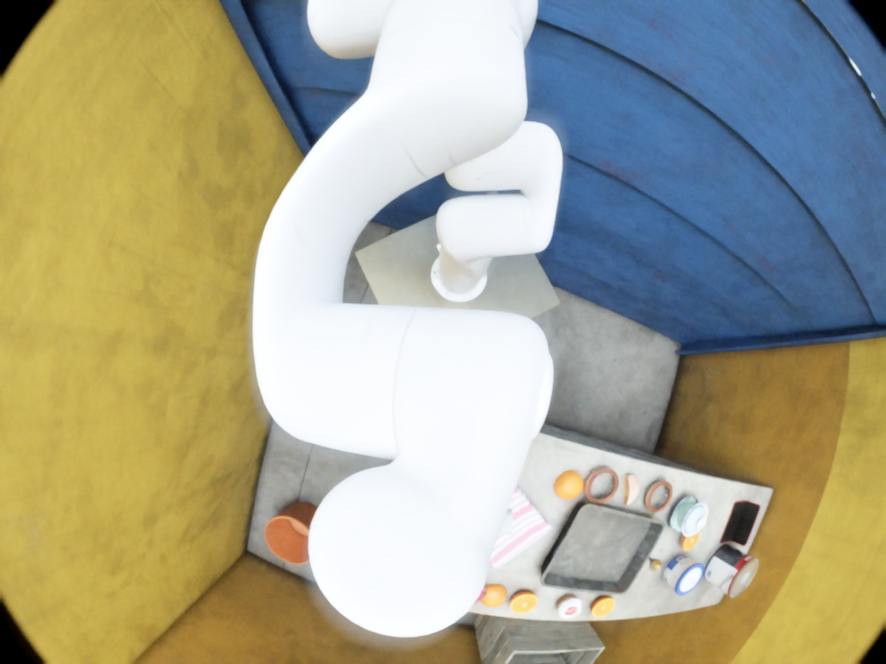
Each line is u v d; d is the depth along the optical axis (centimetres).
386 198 17.4
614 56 34.2
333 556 9.5
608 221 84.6
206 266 69.2
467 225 40.7
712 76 26.7
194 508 83.2
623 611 63.6
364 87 59.8
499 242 42.5
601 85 41.5
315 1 11.0
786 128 24.6
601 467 66.9
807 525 47.1
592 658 92.0
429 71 10.0
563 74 42.6
